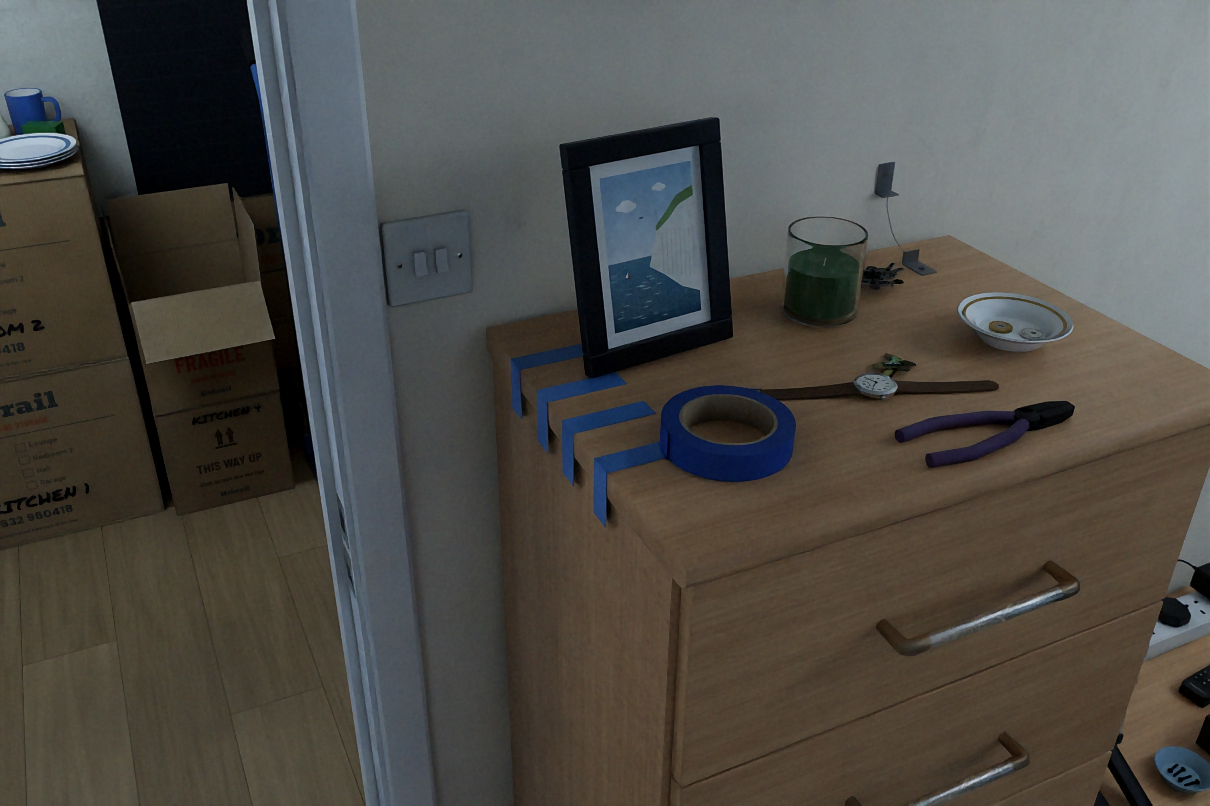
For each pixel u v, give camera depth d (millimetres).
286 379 3092
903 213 1319
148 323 2563
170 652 2441
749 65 1133
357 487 1152
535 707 1280
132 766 2169
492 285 1123
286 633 2495
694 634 852
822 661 940
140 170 2904
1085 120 1378
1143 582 1114
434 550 1250
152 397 2689
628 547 907
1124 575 1091
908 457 923
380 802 1447
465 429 1191
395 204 1038
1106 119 1393
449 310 1115
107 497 2803
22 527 2743
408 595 1246
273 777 2148
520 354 1074
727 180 1188
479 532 1266
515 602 1262
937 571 951
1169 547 1104
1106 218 1480
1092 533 1030
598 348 1022
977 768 1145
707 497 871
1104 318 1150
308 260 1042
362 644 1276
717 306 1081
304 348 1114
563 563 1072
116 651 2443
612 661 1003
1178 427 987
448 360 1142
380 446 1138
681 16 1075
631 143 986
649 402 997
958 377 1040
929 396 1010
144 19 2759
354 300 1050
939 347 1092
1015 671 1087
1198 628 1814
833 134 1220
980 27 1239
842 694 976
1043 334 1097
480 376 1168
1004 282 1226
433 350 1129
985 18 1236
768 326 1129
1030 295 1197
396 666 1287
